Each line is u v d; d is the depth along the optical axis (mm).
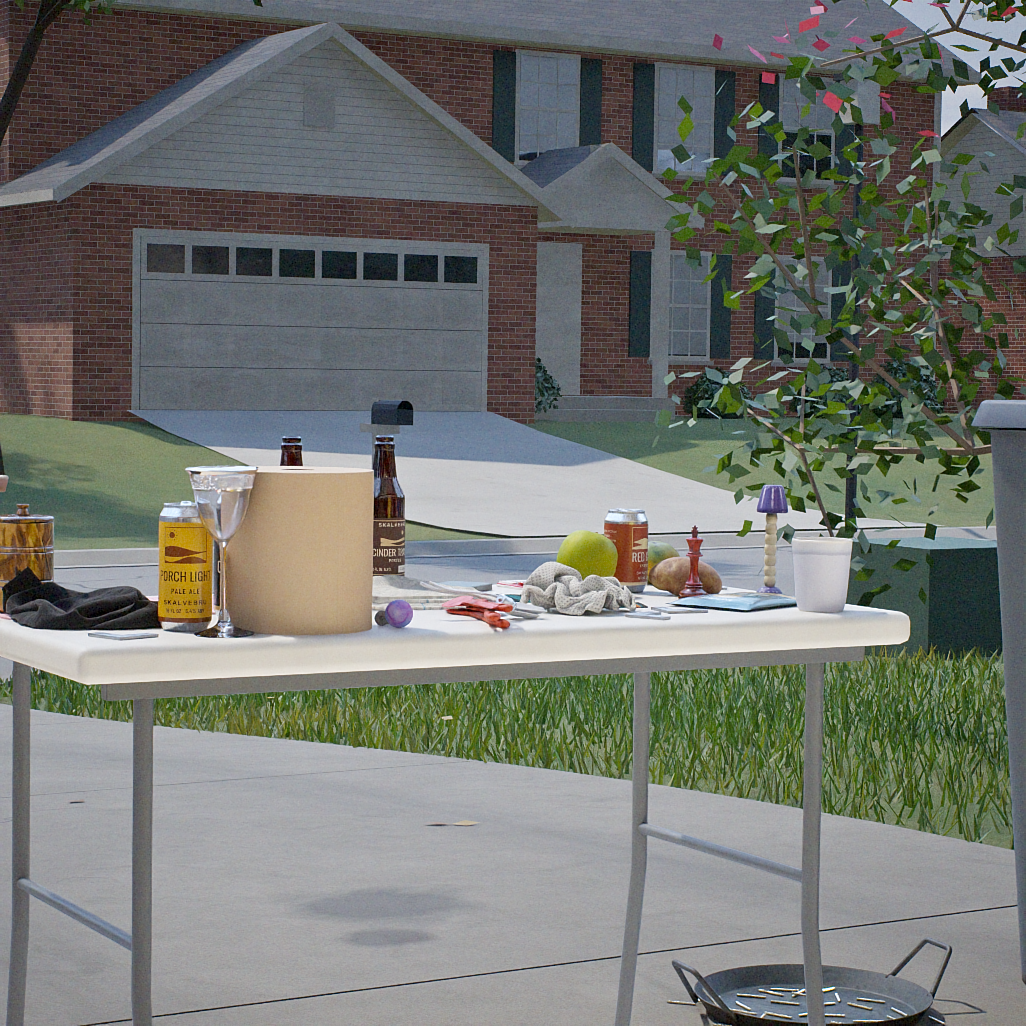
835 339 8360
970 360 8817
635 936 4030
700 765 7581
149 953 3126
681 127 8300
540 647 3293
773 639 3473
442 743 8973
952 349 9037
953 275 9094
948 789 6818
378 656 3179
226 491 3101
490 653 3257
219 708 10671
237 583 3185
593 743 8674
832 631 3521
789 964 4508
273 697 11061
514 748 8335
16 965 3523
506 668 3322
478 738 8586
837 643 3530
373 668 3183
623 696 10850
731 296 8681
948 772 7387
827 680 11581
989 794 6431
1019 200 8960
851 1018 4272
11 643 3200
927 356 8413
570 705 10604
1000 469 4392
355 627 3202
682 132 8313
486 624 3331
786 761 7729
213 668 3071
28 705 3502
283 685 3167
